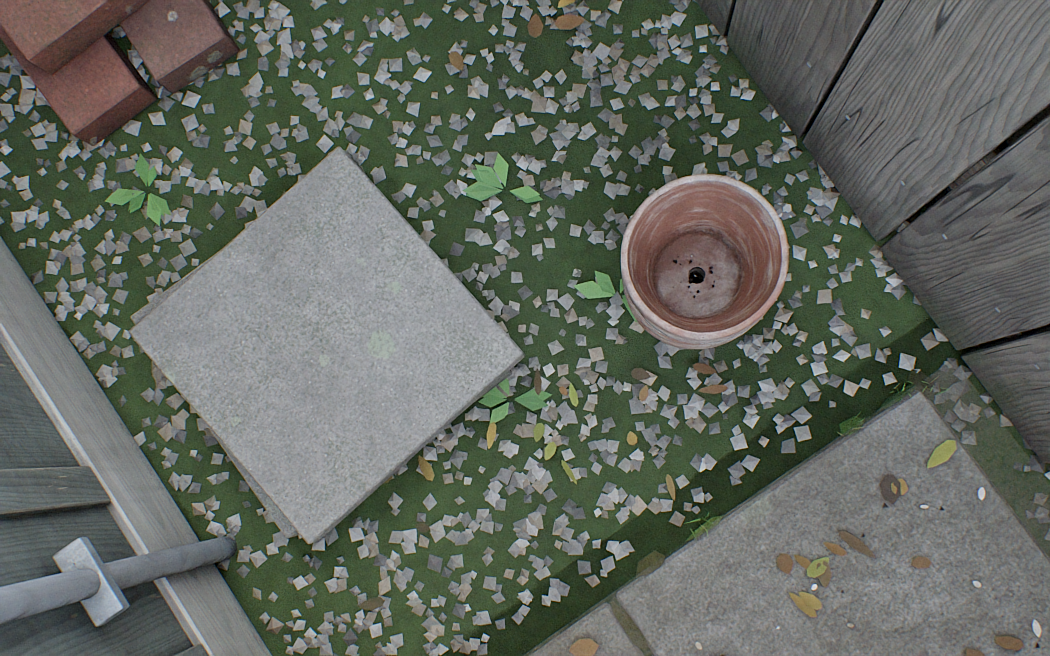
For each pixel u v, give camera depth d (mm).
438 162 1483
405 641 1439
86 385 1436
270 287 1400
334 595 1451
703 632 1409
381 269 1392
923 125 1054
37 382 1321
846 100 1186
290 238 1404
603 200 1468
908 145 1114
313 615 1450
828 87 1219
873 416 1421
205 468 1476
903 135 1110
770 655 1401
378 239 1395
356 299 1391
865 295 1434
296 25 1517
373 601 1435
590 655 1411
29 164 1527
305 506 1375
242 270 1405
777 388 1429
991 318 1209
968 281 1200
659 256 1335
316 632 1448
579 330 1456
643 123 1472
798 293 1436
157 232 1501
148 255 1502
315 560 1452
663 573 1418
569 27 1477
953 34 899
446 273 1386
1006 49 844
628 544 1424
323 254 1399
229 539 1454
